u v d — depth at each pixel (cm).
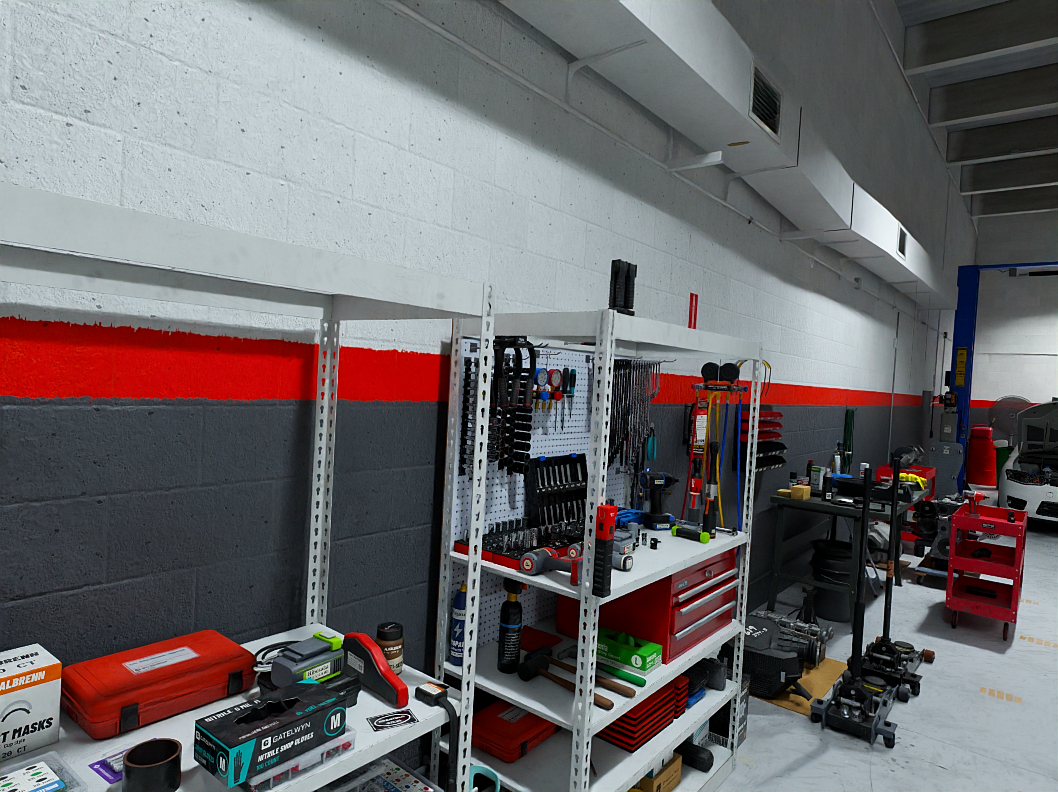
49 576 141.3
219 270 98.3
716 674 273.4
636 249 323.9
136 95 148.7
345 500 199.4
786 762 289.6
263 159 172.8
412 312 162.2
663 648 233.7
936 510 580.5
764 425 454.7
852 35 598.3
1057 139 975.7
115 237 87.3
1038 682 388.3
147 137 151.0
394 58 203.6
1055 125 976.1
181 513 162.0
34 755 117.6
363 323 200.6
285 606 185.8
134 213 88.9
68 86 138.7
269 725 112.1
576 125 279.2
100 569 148.9
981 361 1465.4
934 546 581.1
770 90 339.0
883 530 652.1
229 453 170.5
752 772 280.6
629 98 310.5
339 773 120.9
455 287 136.3
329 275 112.9
